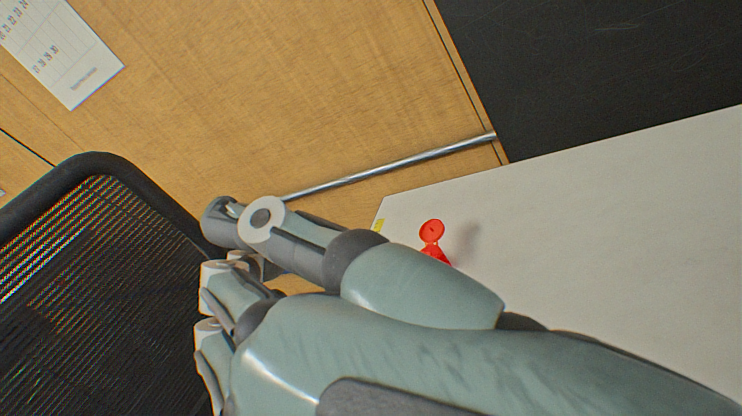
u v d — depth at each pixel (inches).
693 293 9.58
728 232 10.17
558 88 26.10
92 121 49.37
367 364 2.10
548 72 25.62
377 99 35.32
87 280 21.82
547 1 23.03
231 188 49.96
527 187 15.29
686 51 22.60
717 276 9.57
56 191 20.16
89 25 39.43
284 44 34.45
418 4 29.05
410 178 40.22
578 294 11.10
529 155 29.98
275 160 44.29
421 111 34.81
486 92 27.73
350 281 2.63
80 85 45.47
